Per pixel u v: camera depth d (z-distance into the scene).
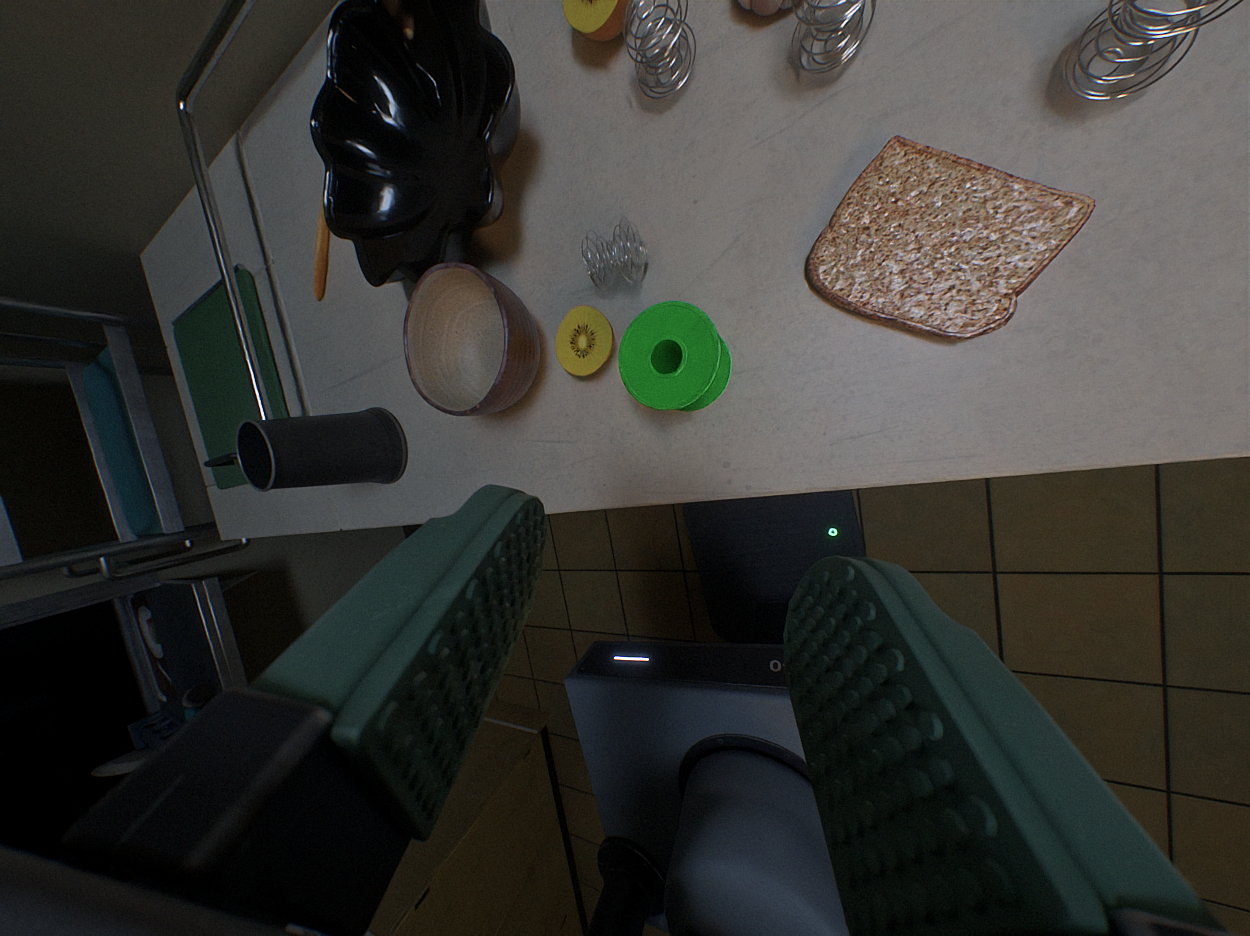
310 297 0.480
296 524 0.595
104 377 0.878
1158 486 0.832
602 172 0.289
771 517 0.960
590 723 0.384
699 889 0.234
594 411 0.326
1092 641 0.919
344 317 0.456
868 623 0.057
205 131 0.487
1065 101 0.184
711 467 0.290
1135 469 0.842
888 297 0.217
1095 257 0.188
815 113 0.227
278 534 0.627
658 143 0.268
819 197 0.232
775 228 0.245
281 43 0.407
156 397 1.191
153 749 1.419
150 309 0.871
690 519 1.058
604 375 0.317
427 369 0.324
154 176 0.538
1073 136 0.184
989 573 0.986
